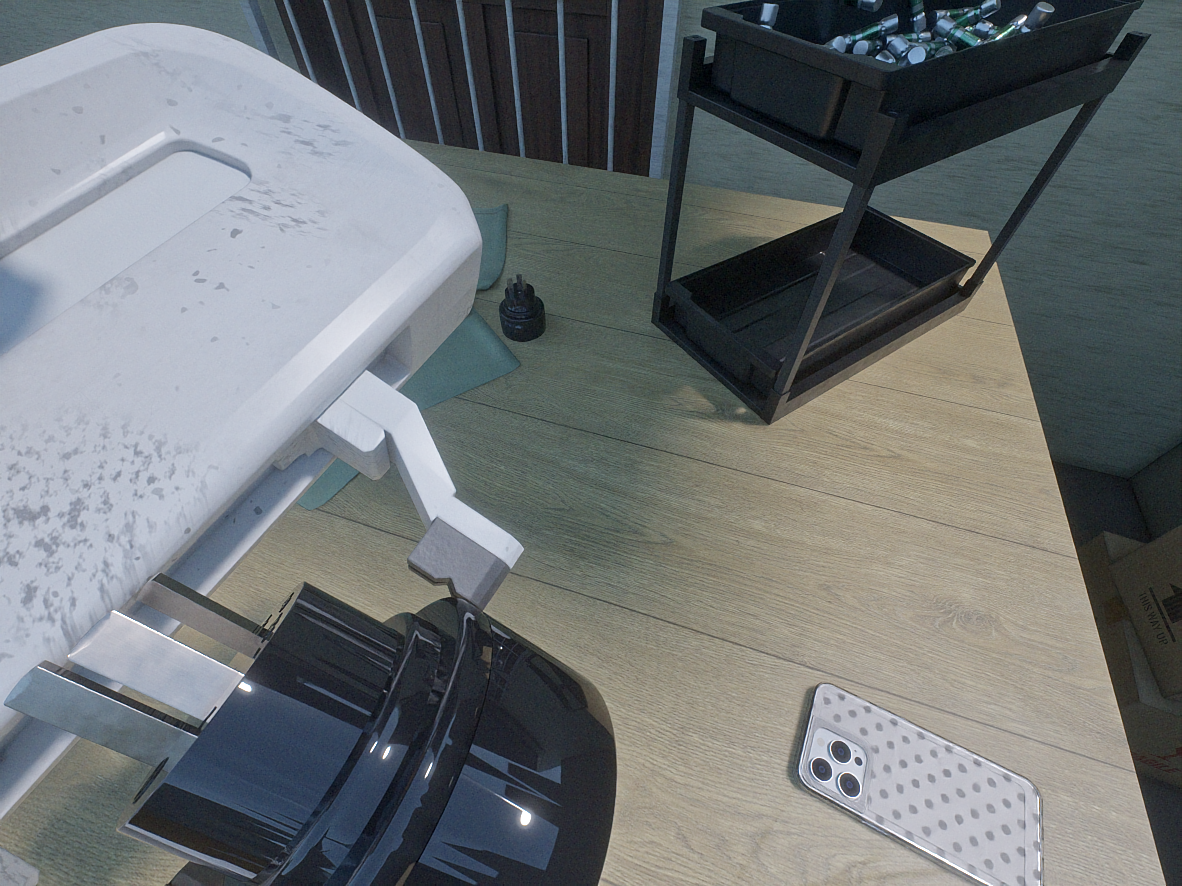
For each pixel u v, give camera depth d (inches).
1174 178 37.15
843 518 19.09
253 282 3.76
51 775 13.91
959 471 20.46
